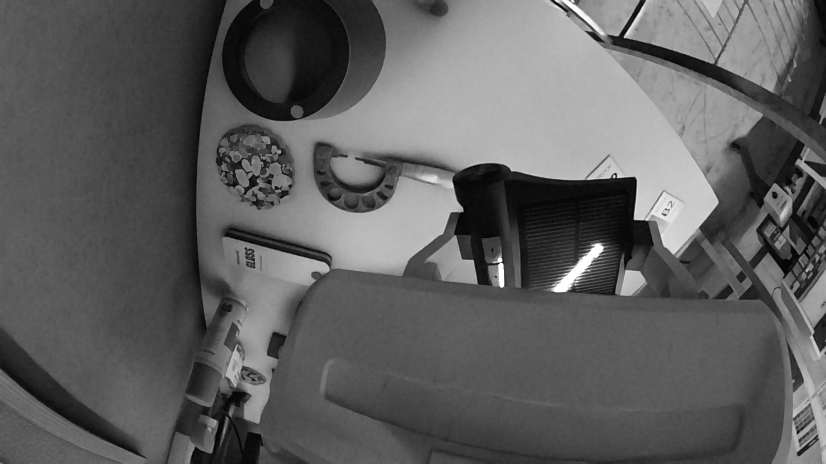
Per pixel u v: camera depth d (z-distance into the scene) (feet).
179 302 1.239
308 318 0.376
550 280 0.456
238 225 1.150
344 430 0.263
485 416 0.247
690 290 0.256
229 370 1.579
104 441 0.472
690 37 2.411
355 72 0.652
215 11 0.622
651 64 2.879
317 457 0.287
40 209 0.272
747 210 4.324
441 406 0.266
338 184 1.007
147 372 0.939
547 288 0.467
